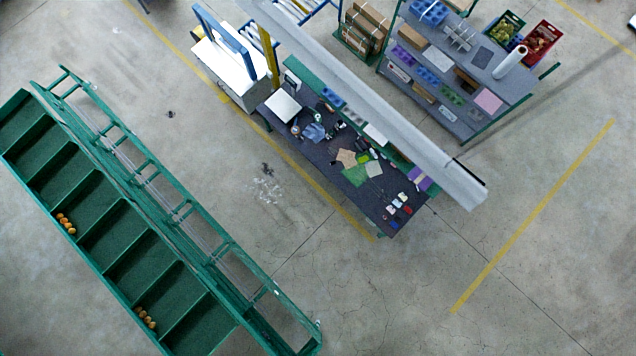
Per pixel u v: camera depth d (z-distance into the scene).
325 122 4.376
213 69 4.625
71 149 4.346
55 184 4.298
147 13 5.704
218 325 3.882
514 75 3.896
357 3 5.105
